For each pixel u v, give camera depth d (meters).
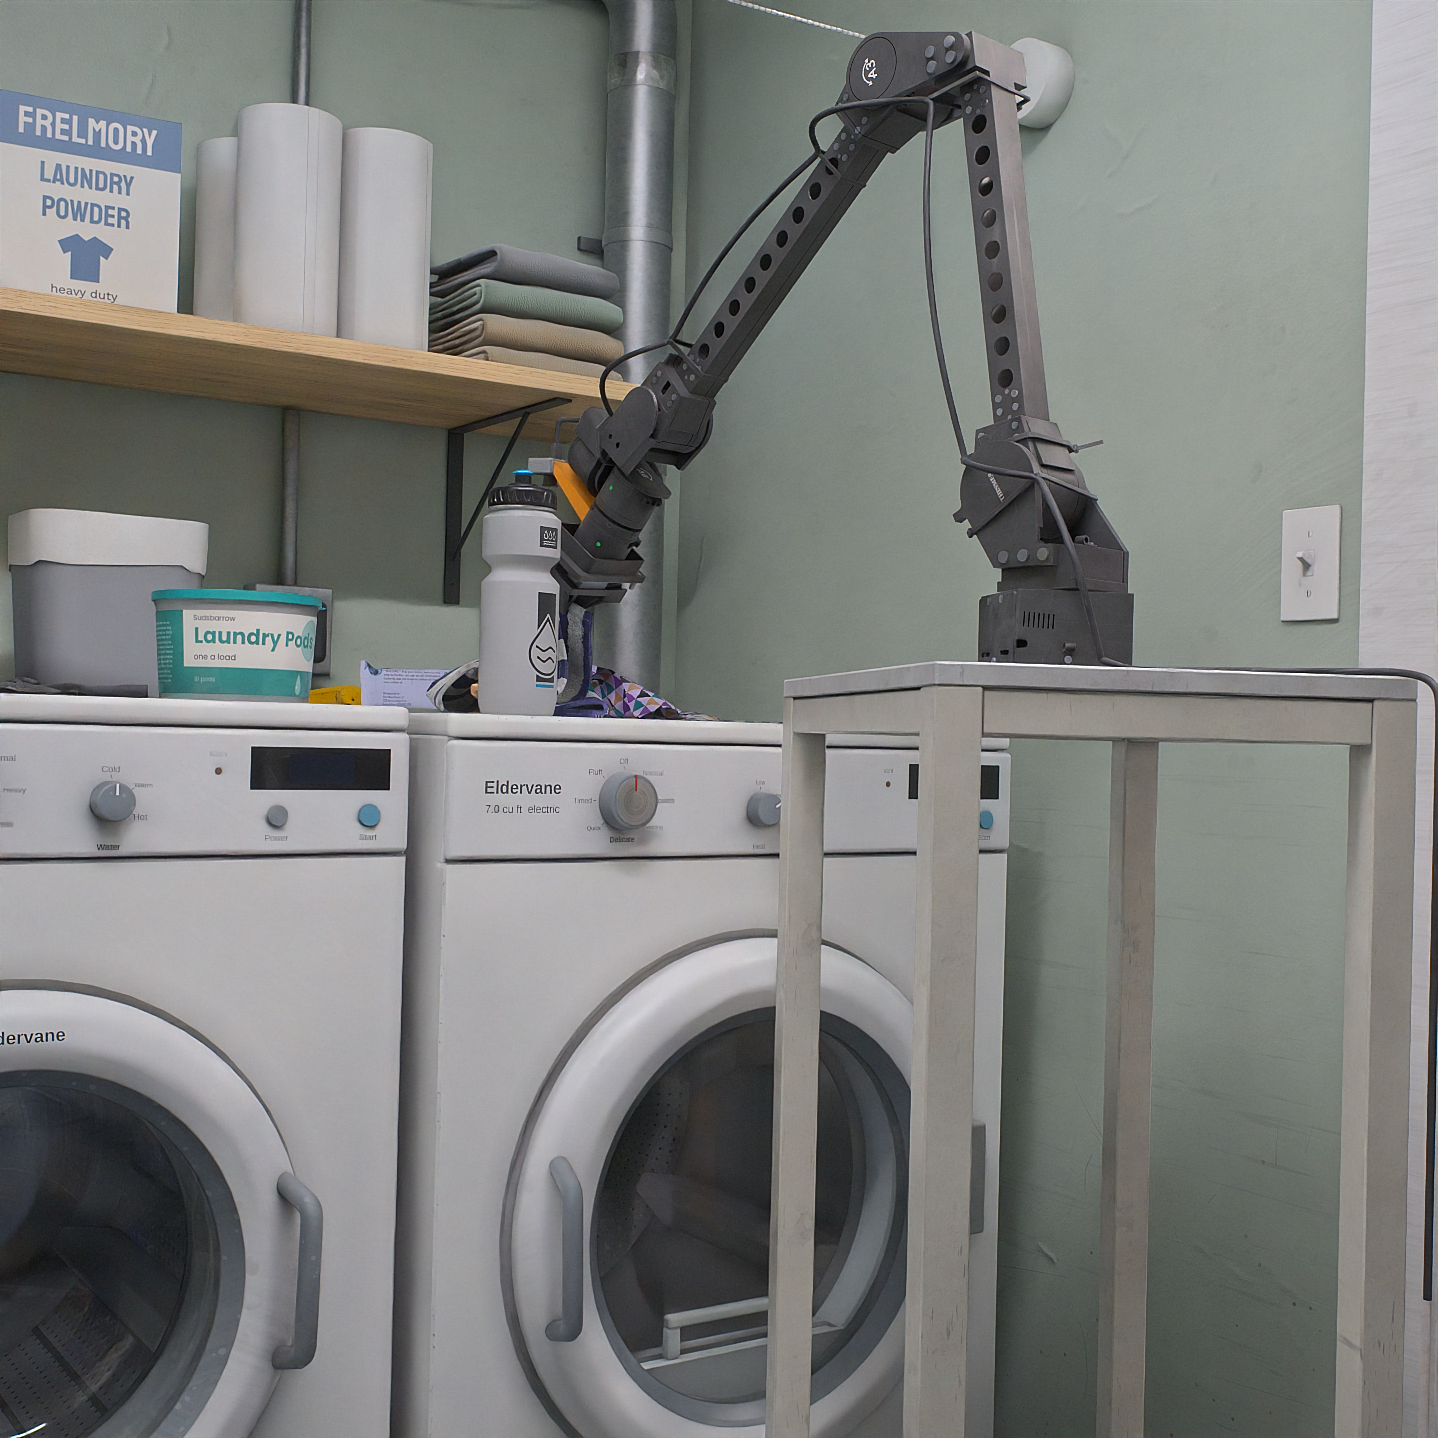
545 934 1.675
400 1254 1.673
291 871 1.578
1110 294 2.062
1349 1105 1.243
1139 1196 1.633
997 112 1.465
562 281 2.381
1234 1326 1.875
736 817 1.790
